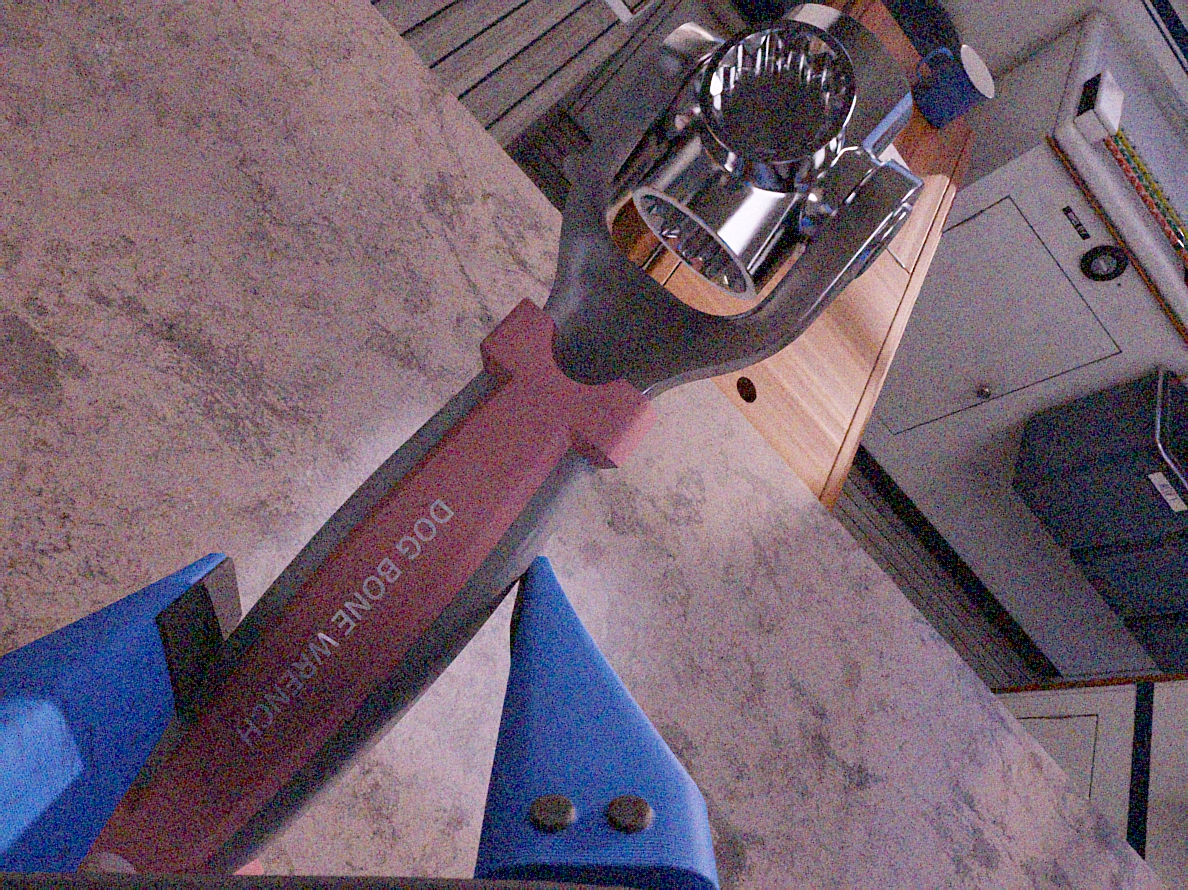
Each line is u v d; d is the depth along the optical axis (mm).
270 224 420
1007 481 1928
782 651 546
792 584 571
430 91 509
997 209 1518
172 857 133
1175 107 1764
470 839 388
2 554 315
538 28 1192
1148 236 1436
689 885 76
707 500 546
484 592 133
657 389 136
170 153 400
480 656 418
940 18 1772
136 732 120
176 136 405
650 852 76
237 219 410
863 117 127
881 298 1000
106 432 348
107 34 399
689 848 78
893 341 988
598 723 95
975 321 1690
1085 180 1413
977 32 1837
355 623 132
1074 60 1575
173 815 134
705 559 529
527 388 133
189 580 138
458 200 497
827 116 124
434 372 451
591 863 75
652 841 78
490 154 523
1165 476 1476
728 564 540
